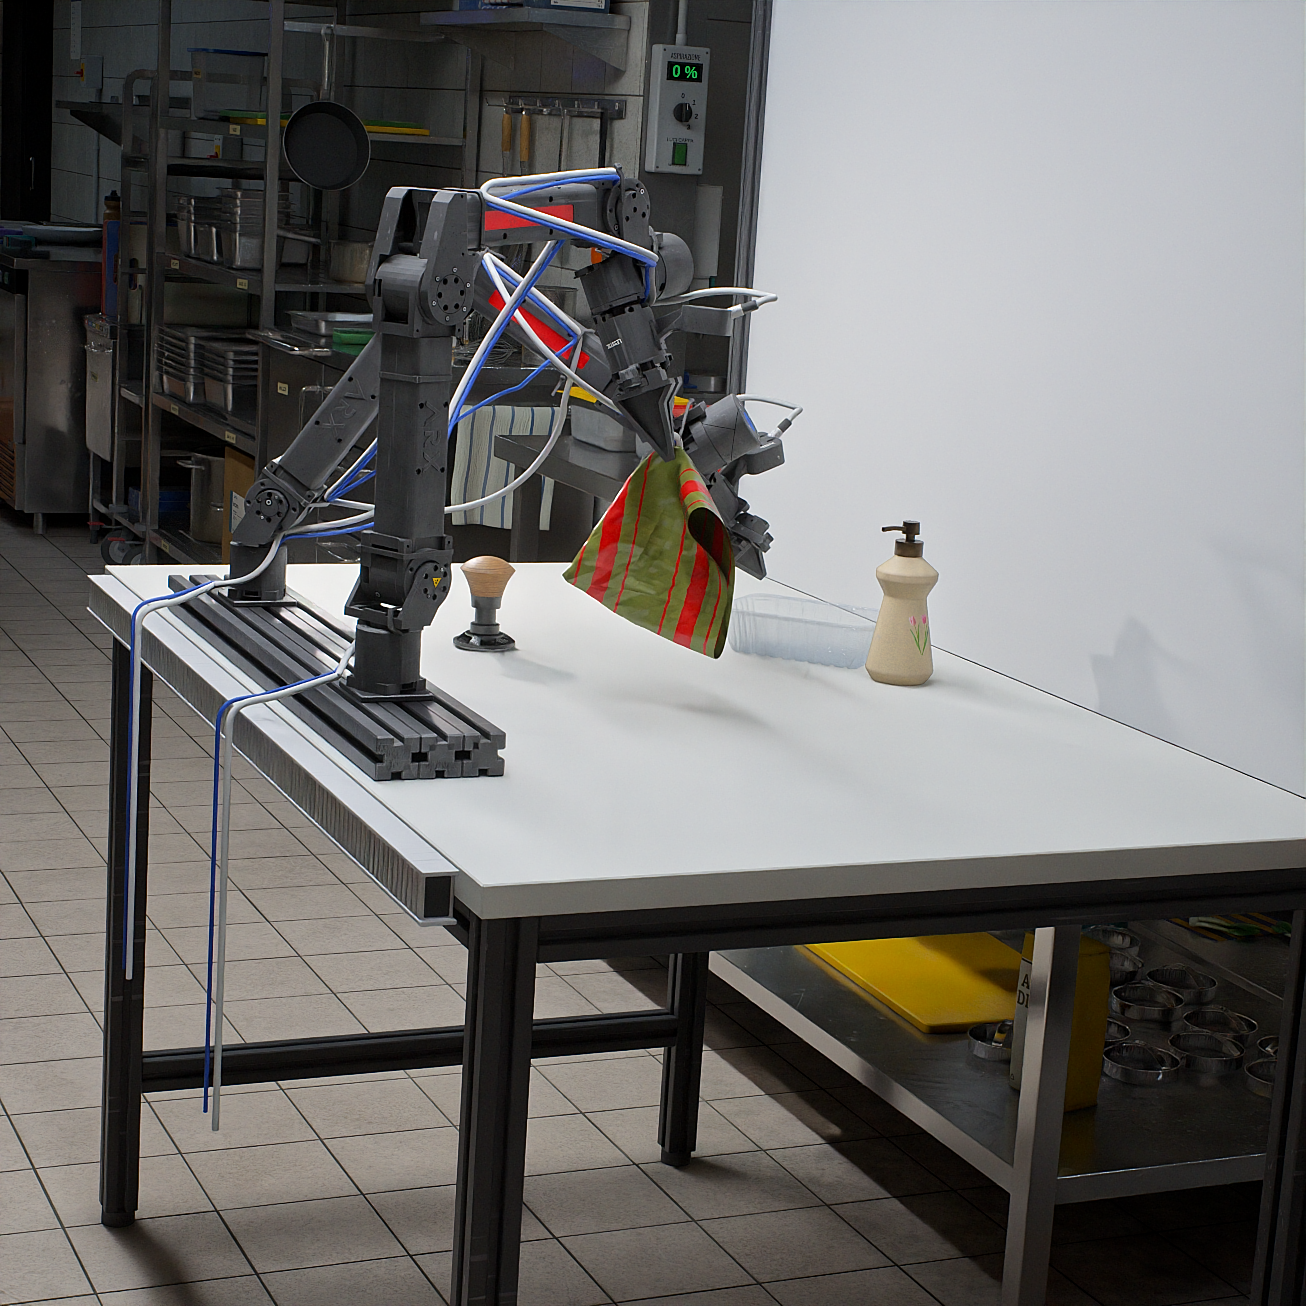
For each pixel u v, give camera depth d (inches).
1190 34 101.22
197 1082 132.74
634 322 99.77
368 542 95.04
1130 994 151.41
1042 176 111.14
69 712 242.70
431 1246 132.77
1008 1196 143.88
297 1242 132.25
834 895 83.06
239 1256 130.23
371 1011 166.93
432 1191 139.55
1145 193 104.19
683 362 229.95
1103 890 87.64
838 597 129.06
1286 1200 93.82
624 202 98.35
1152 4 103.52
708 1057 162.50
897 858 83.99
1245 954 164.23
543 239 96.35
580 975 176.66
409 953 179.02
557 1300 127.56
